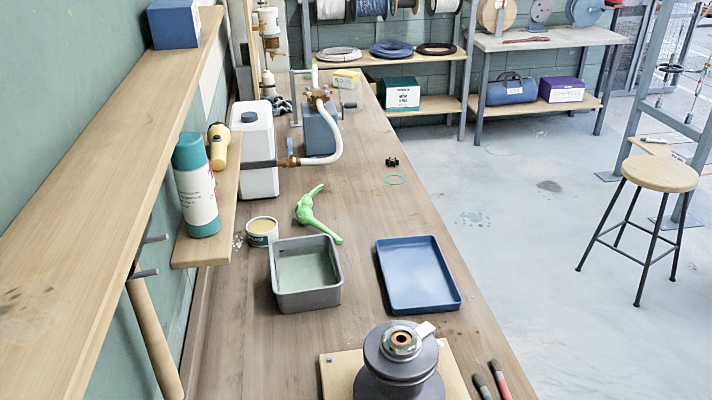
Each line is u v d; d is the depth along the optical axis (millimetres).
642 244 2877
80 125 587
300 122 2182
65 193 465
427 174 3639
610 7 4102
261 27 2244
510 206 3249
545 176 3581
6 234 409
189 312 1134
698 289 2547
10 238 404
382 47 3865
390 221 1520
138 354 709
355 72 2557
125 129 591
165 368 696
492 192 3405
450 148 4001
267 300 1233
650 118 4445
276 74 2791
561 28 4008
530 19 3905
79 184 479
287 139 1743
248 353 1091
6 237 406
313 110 1851
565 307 2455
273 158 1573
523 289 2572
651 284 2586
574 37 3757
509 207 3239
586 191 3392
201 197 938
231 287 1277
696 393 2025
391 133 2076
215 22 1086
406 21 3910
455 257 1364
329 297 1183
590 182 3495
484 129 4307
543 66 4283
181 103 662
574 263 2742
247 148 1534
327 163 1706
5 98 436
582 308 2447
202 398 996
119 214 432
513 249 2860
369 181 1733
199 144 898
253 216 1558
